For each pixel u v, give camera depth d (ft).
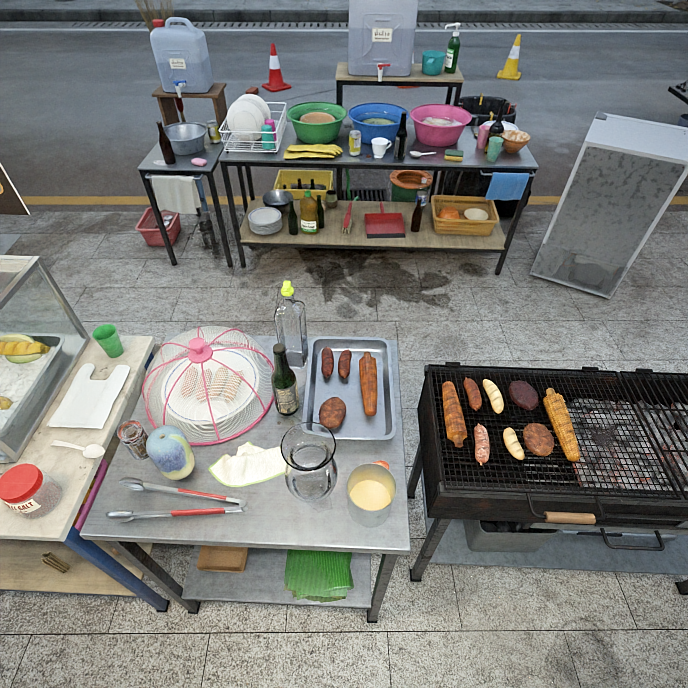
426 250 8.689
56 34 22.858
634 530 3.688
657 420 3.830
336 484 3.122
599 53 20.720
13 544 4.689
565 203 7.756
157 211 8.295
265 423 3.469
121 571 3.871
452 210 8.824
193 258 9.427
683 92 13.430
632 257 7.775
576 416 3.930
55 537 2.932
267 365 3.883
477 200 9.174
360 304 8.428
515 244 9.834
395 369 3.856
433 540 4.077
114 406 3.654
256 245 8.779
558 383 3.814
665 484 3.174
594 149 7.003
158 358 3.723
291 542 2.848
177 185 7.652
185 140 7.709
